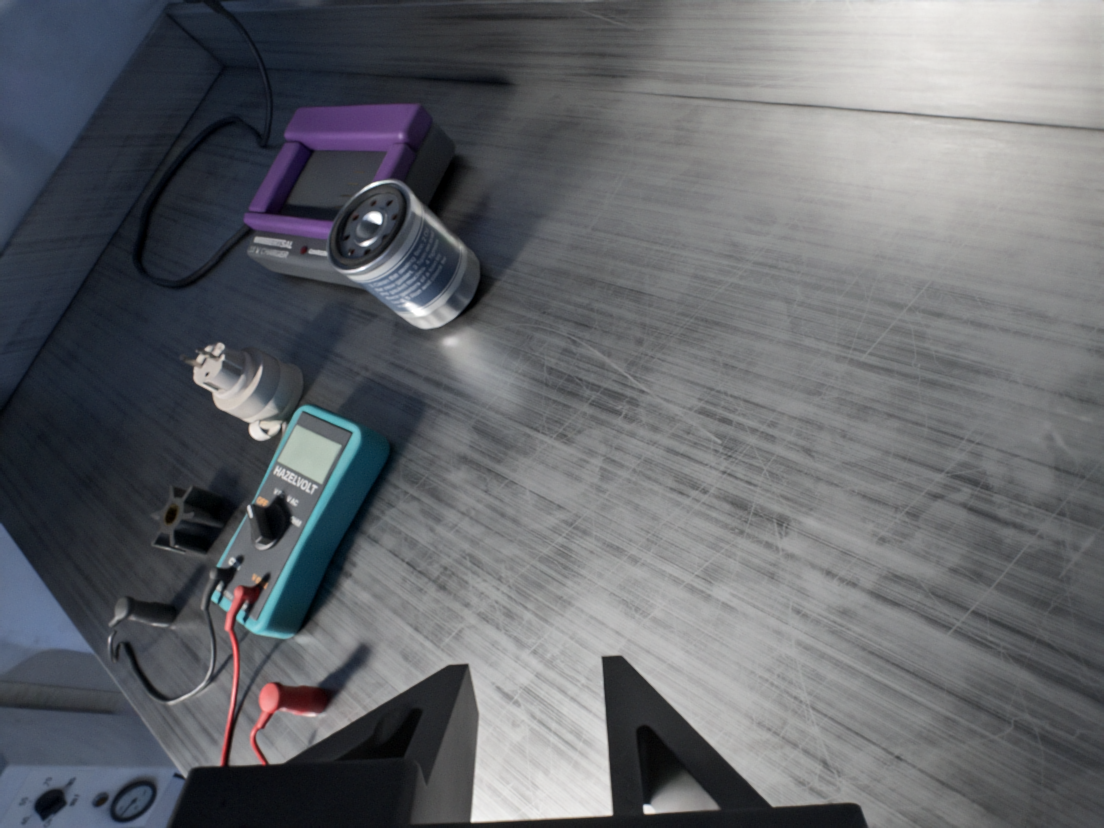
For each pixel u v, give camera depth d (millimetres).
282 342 673
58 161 882
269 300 709
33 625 1026
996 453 358
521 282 556
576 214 556
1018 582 333
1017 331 374
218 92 950
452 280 543
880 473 380
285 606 514
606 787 386
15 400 896
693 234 496
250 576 525
